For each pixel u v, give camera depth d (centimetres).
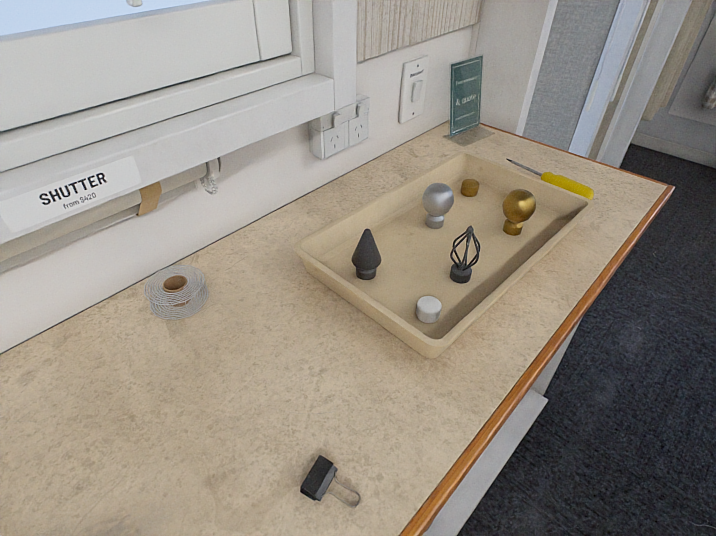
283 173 72.7
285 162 71.9
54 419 46.0
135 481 41.4
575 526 112.6
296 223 72.5
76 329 55.1
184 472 42.1
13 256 46.5
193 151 44.4
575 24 105.1
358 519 39.2
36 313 53.1
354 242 68.3
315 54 54.2
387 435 45.1
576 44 114.2
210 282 61.8
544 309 58.6
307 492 40.5
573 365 149.9
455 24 86.7
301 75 54.2
